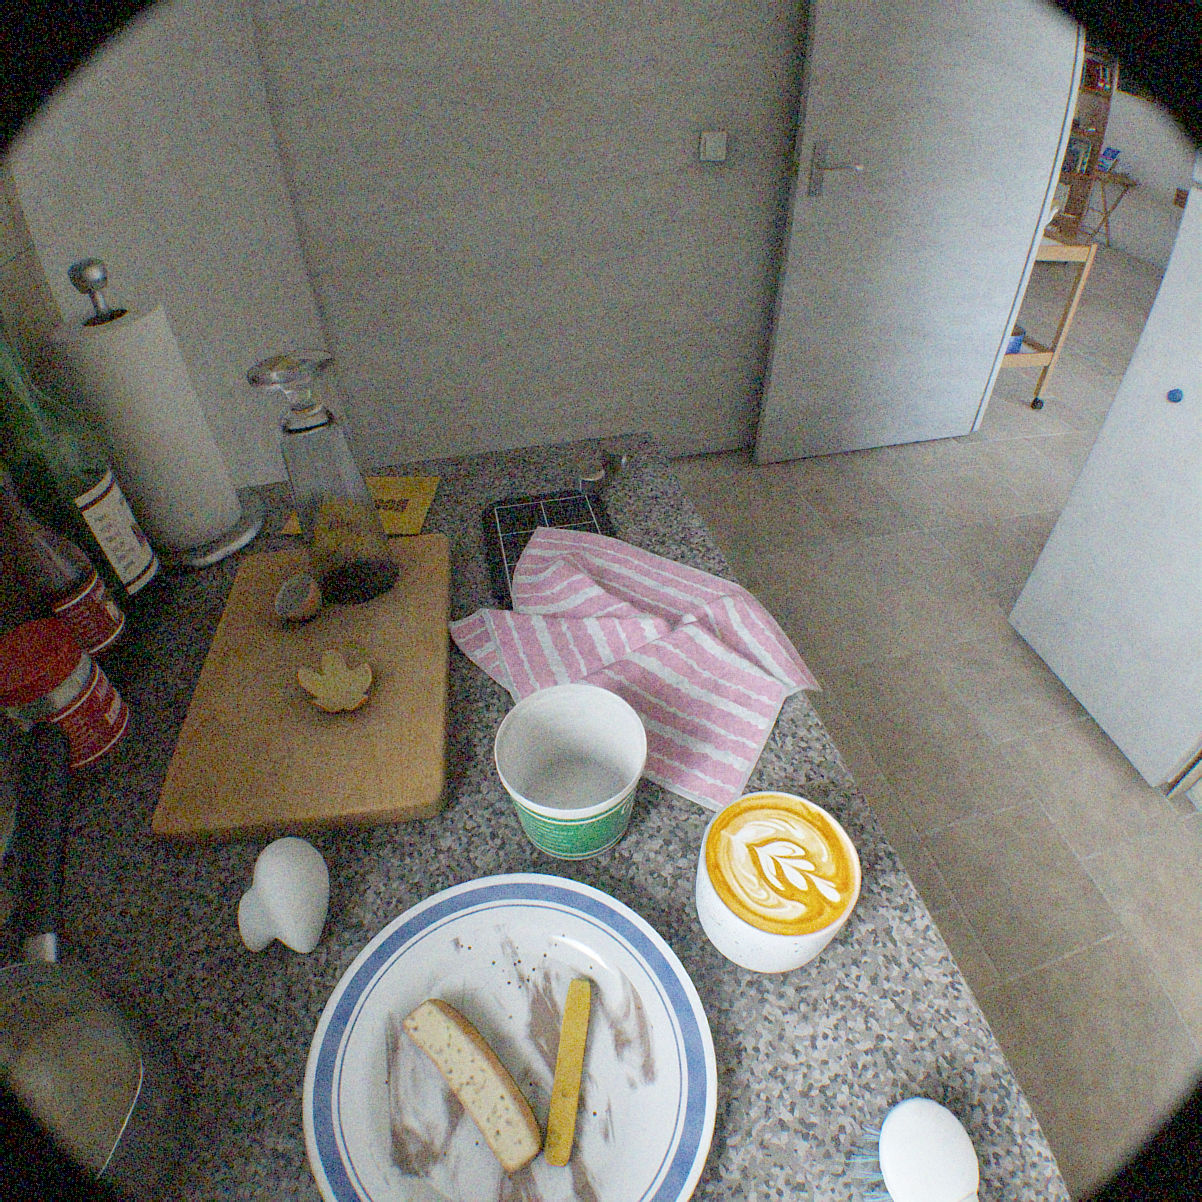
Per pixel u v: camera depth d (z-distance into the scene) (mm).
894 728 1600
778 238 2092
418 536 637
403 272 1916
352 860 418
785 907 326
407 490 731
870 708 1647
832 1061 328
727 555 2109
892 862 410
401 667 511
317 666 513
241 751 454
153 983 356
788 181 1974
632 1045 332
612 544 649
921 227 2015
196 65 1001
